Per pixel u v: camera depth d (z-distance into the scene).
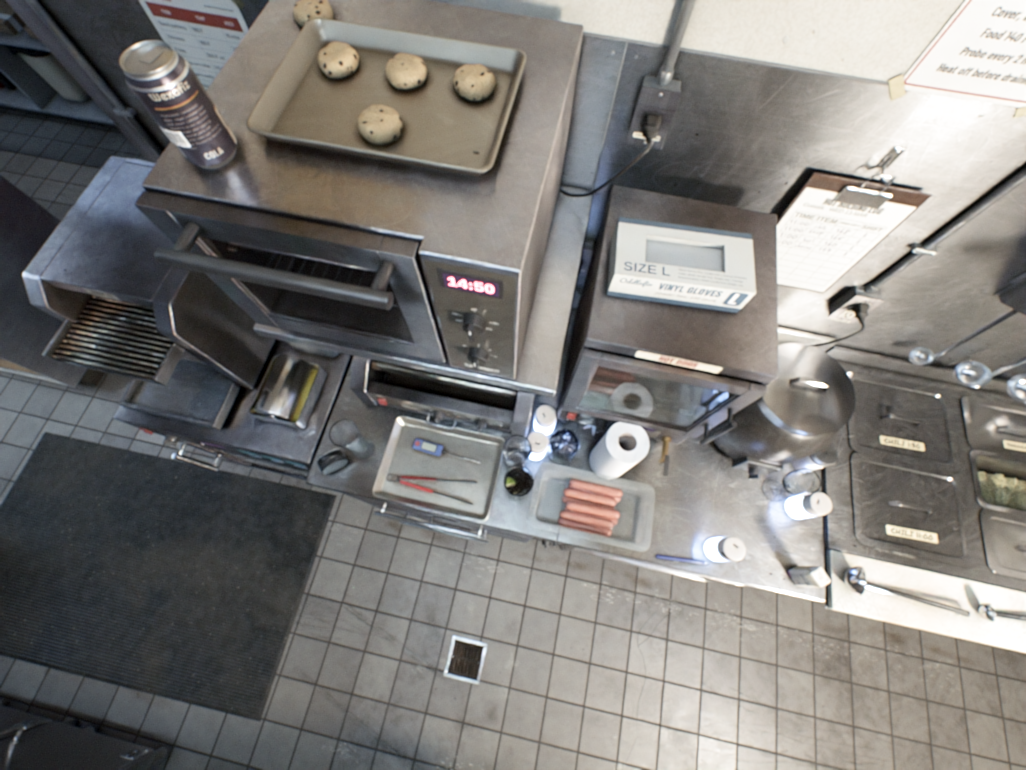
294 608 1.893
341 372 1.374
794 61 0.714
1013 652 1.889
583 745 1.741
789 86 0.748
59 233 1.048
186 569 1.939
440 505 1.233
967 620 1.154
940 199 0.873
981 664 1.870
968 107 0.718
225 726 1.739
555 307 0.919
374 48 0.657
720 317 0.807
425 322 0.680
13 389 2.230
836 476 1.286
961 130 0.751
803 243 1.010
